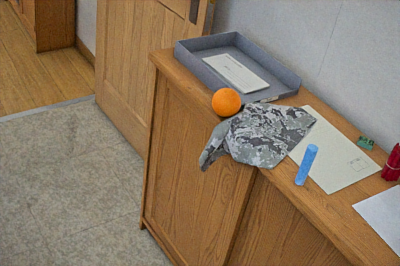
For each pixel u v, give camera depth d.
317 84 1.337
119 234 1.870
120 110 2.301
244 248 1.326
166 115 1.464
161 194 1.663
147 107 2.061
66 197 1.979
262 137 1.100
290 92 1.292
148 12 1.819
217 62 1.373
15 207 1.880
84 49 2.925
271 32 1.442
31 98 2.508
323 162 1.084
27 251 1.717
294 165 1.063
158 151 1.568
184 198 1.514
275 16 1.406
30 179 2.025
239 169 1.183
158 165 1.609
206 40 1.419
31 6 2.791
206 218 1.423
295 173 1.040
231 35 1.470
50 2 2.735
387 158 1.143
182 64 1.353
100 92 2.456
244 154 1.092
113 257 1.773
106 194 2.035
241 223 1.288
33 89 2.580
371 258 0.868
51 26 2.845
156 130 1.534
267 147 1.075
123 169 2.181
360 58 1.178
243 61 1.419
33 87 2.595
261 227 1.224
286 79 1.337
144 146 2.186
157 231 1.772
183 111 1.366
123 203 2.010
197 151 1.359
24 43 2.986
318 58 1.306
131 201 2.027
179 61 1.364
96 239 1.828
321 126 1.205
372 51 1.139
